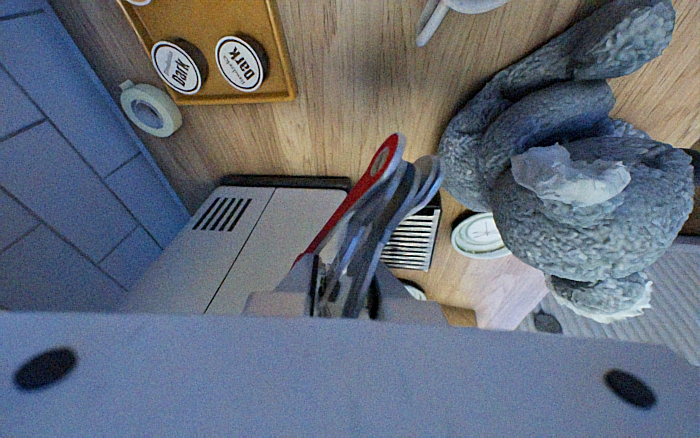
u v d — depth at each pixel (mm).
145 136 391
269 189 371
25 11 283
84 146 335
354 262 109
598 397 51
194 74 282
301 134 347
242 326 54
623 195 154
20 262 291
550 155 162
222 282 267
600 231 167
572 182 143
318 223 314
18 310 294
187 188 450
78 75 327
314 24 266
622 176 142
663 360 60
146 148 405
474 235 412
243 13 265
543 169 154
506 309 550
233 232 316
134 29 281
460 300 555
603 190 140
